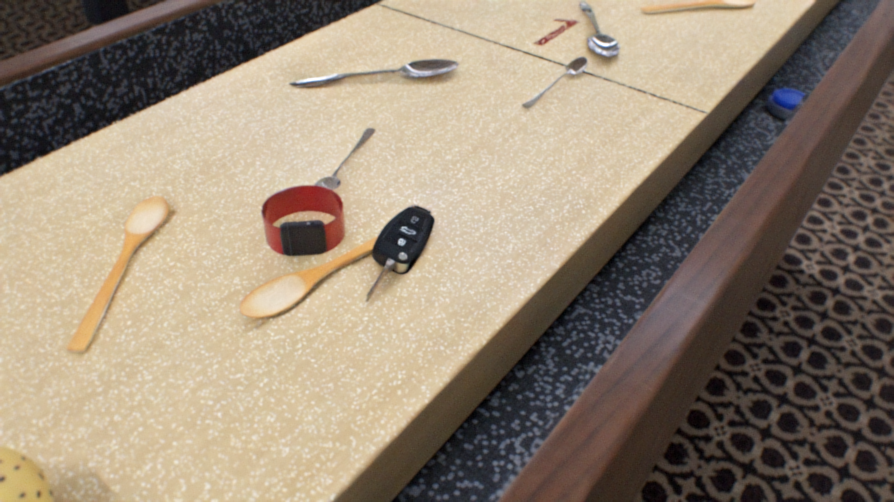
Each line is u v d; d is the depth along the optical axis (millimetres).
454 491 578
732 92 932
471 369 577
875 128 2320
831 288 1735
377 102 865
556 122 840
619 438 453
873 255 1833
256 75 910
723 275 570
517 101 875
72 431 504
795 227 865
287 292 611
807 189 796
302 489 476
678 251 811
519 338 640
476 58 961
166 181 734
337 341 575
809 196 854
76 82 858
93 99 884
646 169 770
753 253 616
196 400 528
